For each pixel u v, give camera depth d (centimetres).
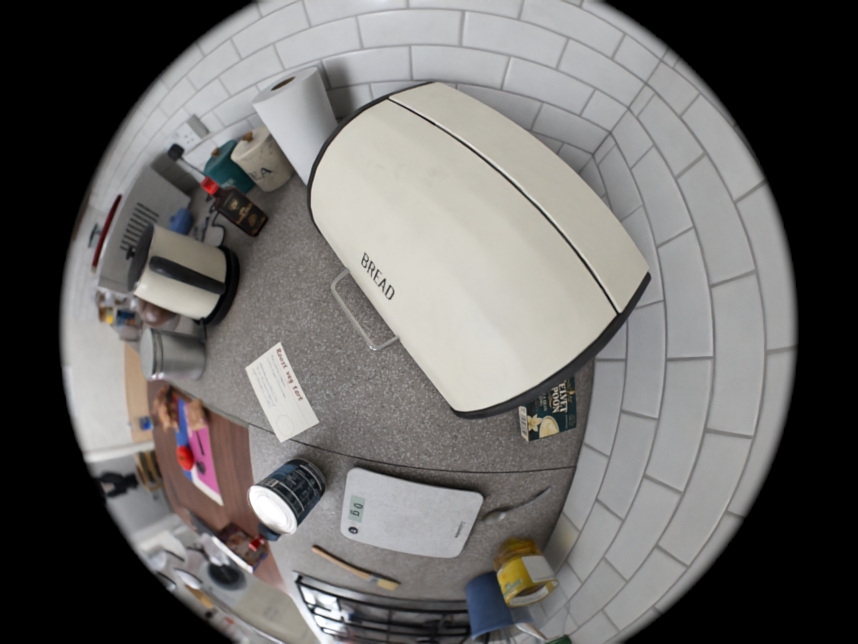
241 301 34.3
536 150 17.3
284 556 27.3
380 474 29.5
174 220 30.4
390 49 15.9
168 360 22.5
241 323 33.8
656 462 14.6
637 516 13.1
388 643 17.7
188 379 32.2
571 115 23.0
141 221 20.1
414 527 28.1
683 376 14.2
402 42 14.6
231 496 47.2
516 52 14.0
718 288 9.3
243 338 33.4
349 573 27.5
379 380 32.8
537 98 22.1
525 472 30.9
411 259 20.3
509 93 22.9
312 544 28.5
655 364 19.2
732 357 7.1
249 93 17.3
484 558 28.4
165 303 20.4
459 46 15.0
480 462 31.2
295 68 15.9
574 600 11.5
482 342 19.3
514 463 31.1
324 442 31.5
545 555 26.5
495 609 16.6
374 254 22.7
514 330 17.7
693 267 13.0
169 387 51.6
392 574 27.8
